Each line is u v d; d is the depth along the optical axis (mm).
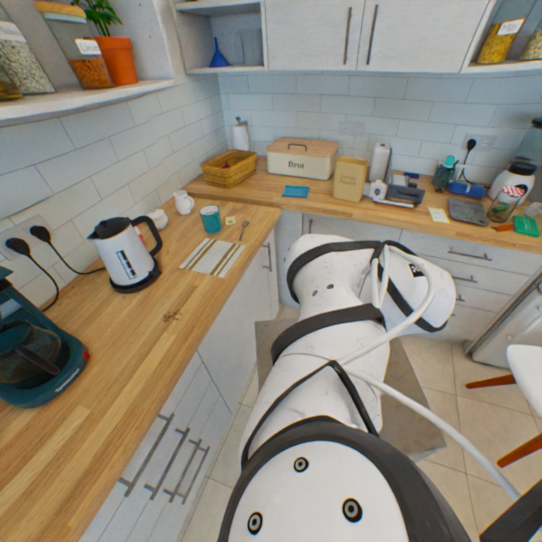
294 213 1331
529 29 993
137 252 820
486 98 1168
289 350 256
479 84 1144
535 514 122
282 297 1820
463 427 1301
